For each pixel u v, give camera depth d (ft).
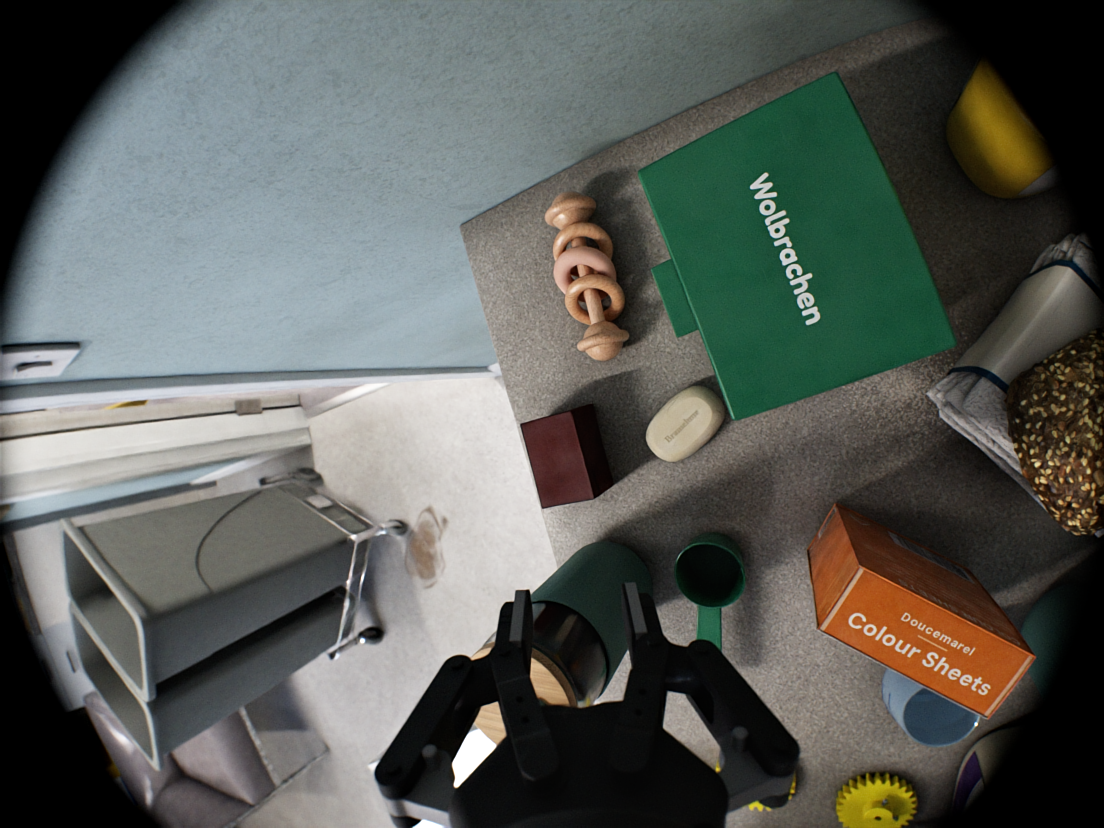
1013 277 0.973
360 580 6.155
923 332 0.748
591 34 0.882
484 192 1.400
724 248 0.864
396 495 5.724
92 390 1.791
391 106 0.933
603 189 1.349
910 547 1.060
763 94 1.148
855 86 1.058
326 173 1.083
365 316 2.174
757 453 1.260
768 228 0.828
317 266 1.542
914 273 0.743
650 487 1.390
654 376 1.350
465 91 0.954
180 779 6.117
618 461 1.421
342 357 2.748
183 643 3.547
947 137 0.968
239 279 1.447
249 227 1.190
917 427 1.098
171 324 1.583
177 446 4.692
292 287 1.636
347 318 2.128
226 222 1.132
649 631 0.674
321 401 6.078
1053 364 0.722
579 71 0.986
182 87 0.696
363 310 2.089
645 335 1.348
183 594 3.564
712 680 0.561
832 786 1.255
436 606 5.664
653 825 0.344
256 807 5.728
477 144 1.155
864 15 0.953
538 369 1.496
